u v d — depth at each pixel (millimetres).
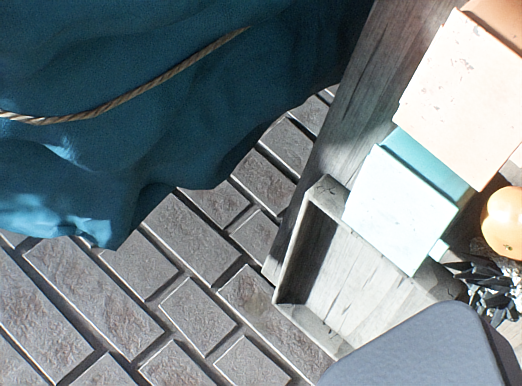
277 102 1010
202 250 1206
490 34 506
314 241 959
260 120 1042
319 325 1073
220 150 1049
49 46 673
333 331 1071
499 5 523
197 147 1014
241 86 984
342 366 84
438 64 552
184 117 969
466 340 74
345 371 83
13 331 1093
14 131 781
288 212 977
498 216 636
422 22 626
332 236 920
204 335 1140
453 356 74
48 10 601
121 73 792
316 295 1046
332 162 840
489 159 575
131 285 1159
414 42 646
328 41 1003
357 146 790
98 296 1141
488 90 534
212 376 1113
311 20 977
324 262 974
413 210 679
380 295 926
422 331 79
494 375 70
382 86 708
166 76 832
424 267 807
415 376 76
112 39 774
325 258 965
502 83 522
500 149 561
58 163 892
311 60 993
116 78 789
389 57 678
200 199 1253
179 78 850
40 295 1126
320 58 998
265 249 1228
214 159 1054
